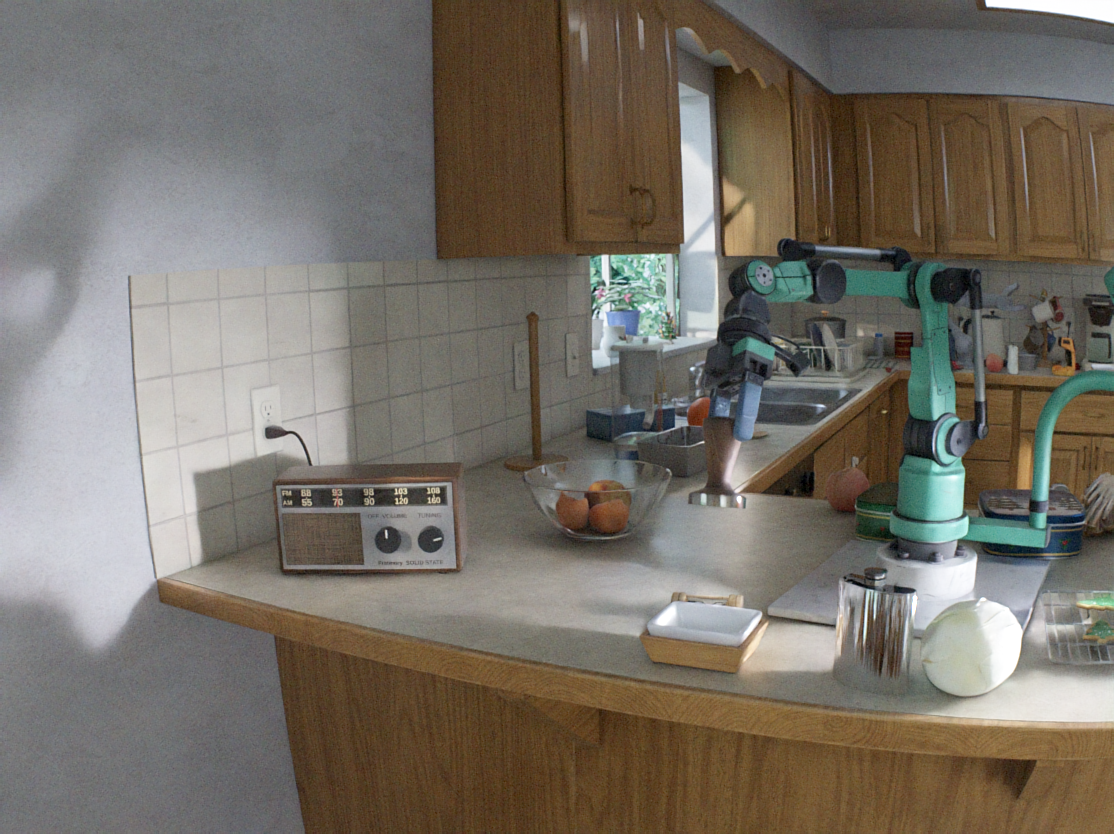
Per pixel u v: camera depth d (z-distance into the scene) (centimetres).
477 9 191.8
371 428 188.2
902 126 397.4
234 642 157.5
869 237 413.3
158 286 139.3
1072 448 354.9
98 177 127.4
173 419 143.7
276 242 163.0
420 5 194.0
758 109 353.3
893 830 116.2
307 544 142.3
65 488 126.0
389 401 192.8
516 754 144.0
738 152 360.0
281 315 164.3
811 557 145.0
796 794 122.7
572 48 186.9
